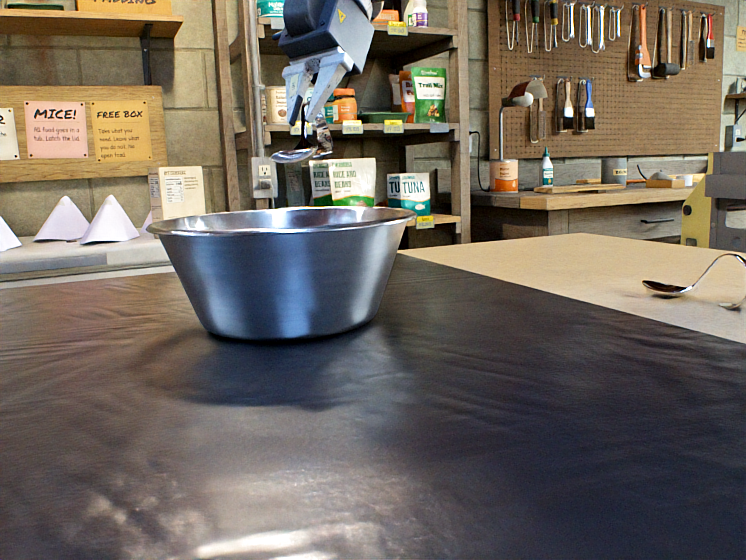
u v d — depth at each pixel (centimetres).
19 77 190.4
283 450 32.1
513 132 266.9
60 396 41.0
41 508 26.9
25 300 74.6
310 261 48.3
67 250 149.0
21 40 189.1
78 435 34.7
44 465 31.1
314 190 211.5
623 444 31.1
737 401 35.7
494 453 30.8
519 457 30.3
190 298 54.2
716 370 41.1
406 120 209.7
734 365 41.9
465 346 49.1
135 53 203.5
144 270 157.0
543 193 221.6
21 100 188.9
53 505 27.2
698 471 28.0
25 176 192.6
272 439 33.4
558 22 268.3
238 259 47.8
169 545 24.0
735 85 325.2
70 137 196.2
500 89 261.0
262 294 49.2
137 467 30.6
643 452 30.1
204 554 23.4
